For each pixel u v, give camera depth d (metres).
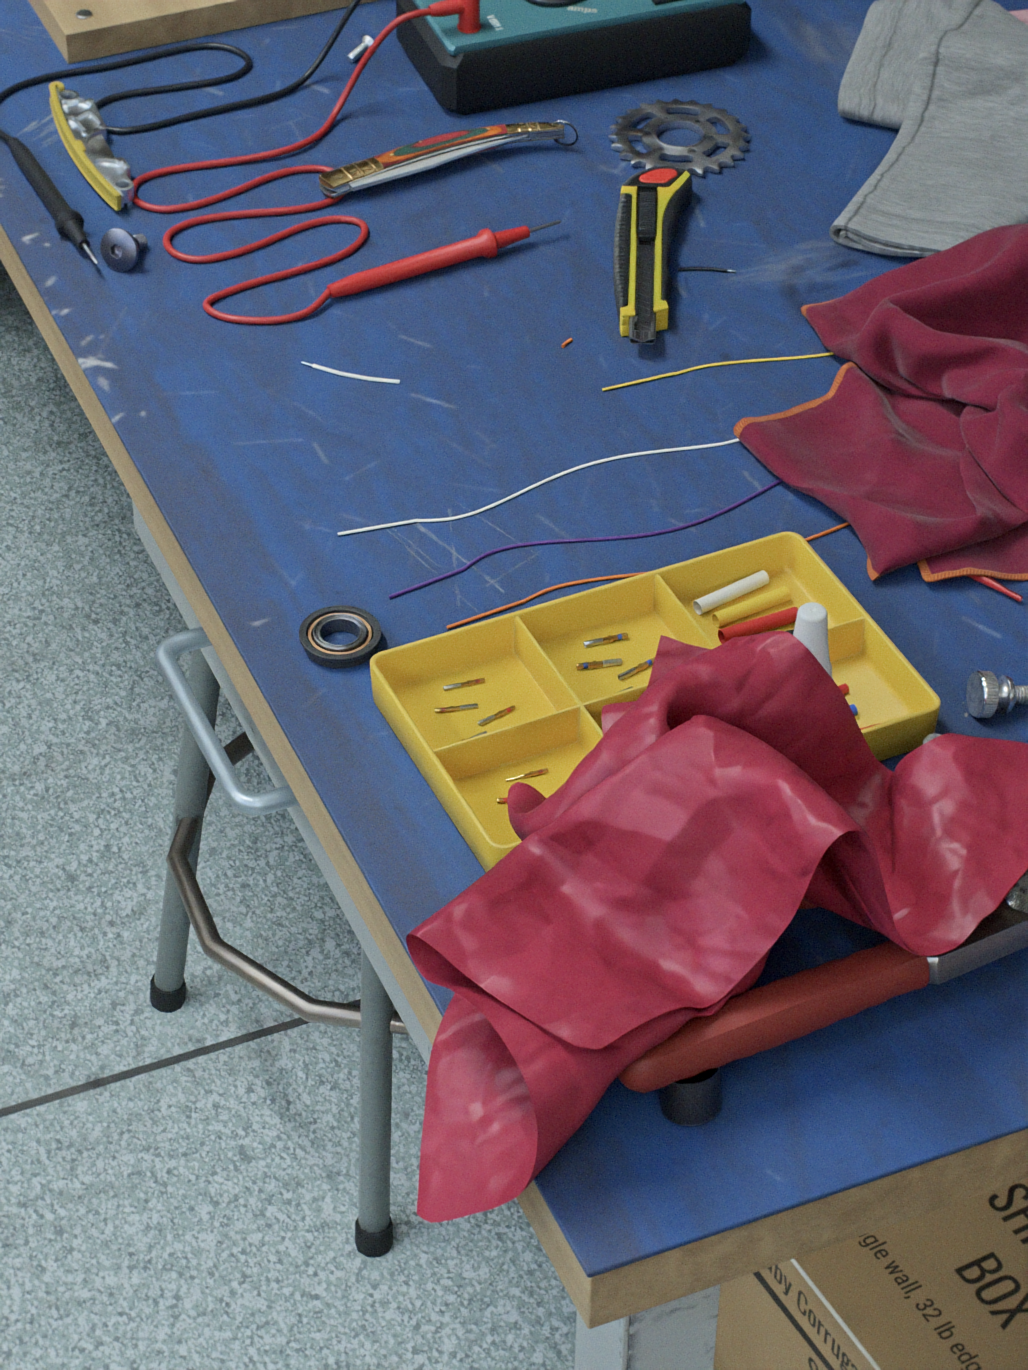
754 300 1.536
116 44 1.695
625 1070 1.126
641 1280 1.120
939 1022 1.190
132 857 2.557
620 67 1.669
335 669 1.334
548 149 1.634
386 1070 2.171
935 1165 1.149
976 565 1.378
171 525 1.404
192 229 1.576
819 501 1.421
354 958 2.477
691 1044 1.130
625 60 1.667
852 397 1.465
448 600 1.367
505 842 1.255
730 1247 1.129
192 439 1.450
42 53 1.699
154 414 1.463
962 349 1.451
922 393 1.471
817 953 1.215
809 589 1.369
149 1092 2.373
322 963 2.473
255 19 1.719
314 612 1.349
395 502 1.417
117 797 2.608
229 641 1.364
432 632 1.352
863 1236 2.026
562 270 1.553
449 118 1.655
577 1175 1.134
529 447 1.448
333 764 1.291
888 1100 1.161
